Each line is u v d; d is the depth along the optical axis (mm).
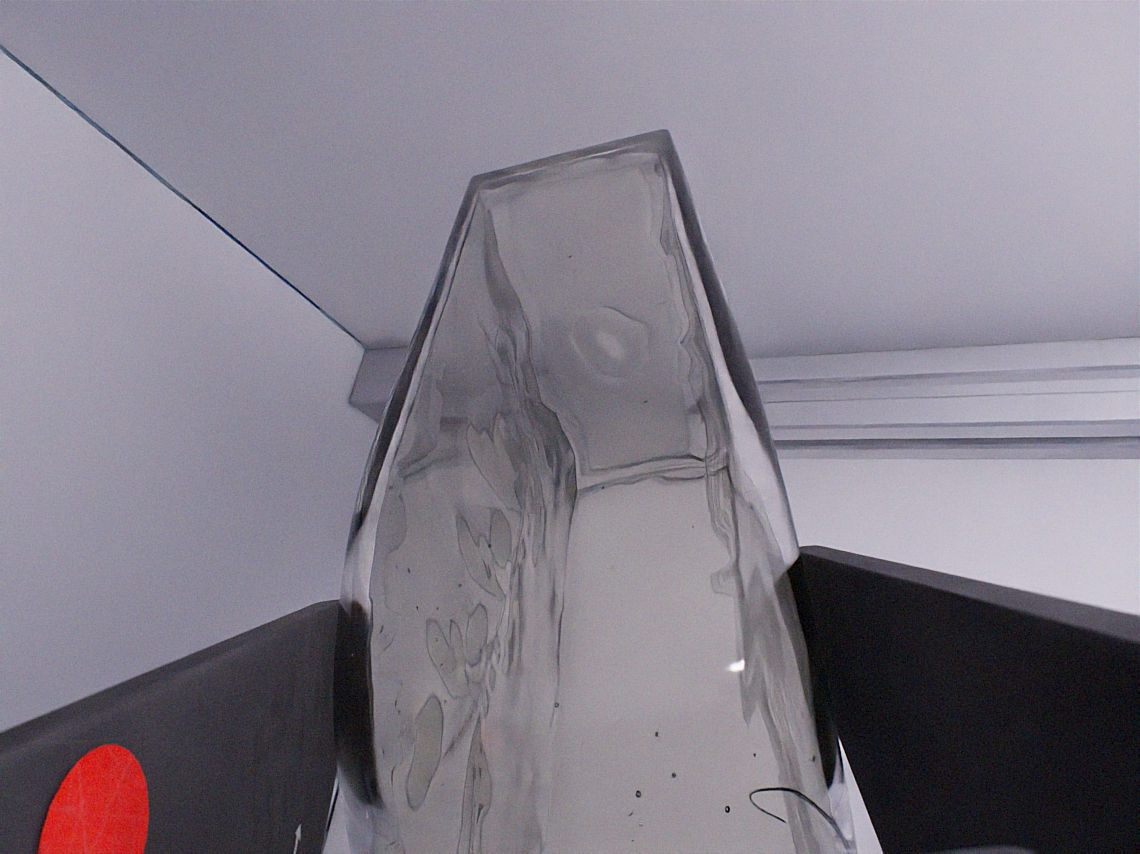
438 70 245
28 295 275
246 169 309
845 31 209
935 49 209
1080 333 316
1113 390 313
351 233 339
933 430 332
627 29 219
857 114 233
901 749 70
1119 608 305
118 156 307
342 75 254
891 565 75
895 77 219
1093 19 194
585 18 219
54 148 284
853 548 357
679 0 208
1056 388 322
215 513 345
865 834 307
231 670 69
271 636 78
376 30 235
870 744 78
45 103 282
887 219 273
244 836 67
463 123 265
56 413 282
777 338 359
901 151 244
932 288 305
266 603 370
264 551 370
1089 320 307
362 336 431
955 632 56
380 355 432
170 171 319
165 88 274
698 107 241
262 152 298
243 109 277
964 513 344
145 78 271
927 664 62
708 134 251
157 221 322
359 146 285
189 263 336
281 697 78
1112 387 314
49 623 278
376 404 421
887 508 359
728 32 215
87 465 292
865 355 355
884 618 70
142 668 311
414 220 322
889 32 207
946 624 58
